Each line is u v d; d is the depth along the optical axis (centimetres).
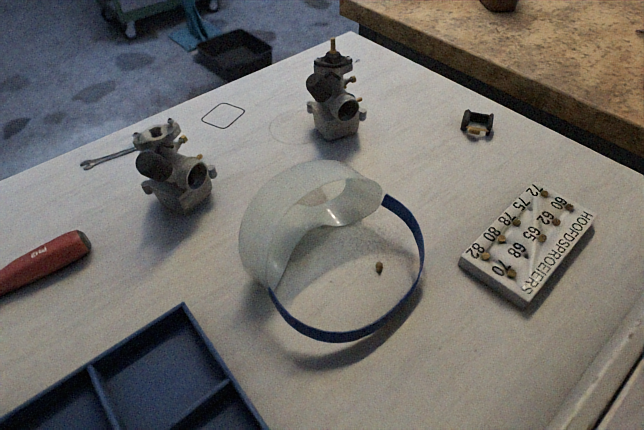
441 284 39.2
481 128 55.1
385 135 54.4
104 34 272.2
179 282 39.9
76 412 31.8
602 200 46.0
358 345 35.4
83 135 200.6
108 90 227.1
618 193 46.7
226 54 251.0
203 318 37.3
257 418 29.4
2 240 43.7
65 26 281.6
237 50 254.1
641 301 35.5
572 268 40.2
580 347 34.9
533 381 33.1
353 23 277.2
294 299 38.4
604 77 59.3
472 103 58.9
